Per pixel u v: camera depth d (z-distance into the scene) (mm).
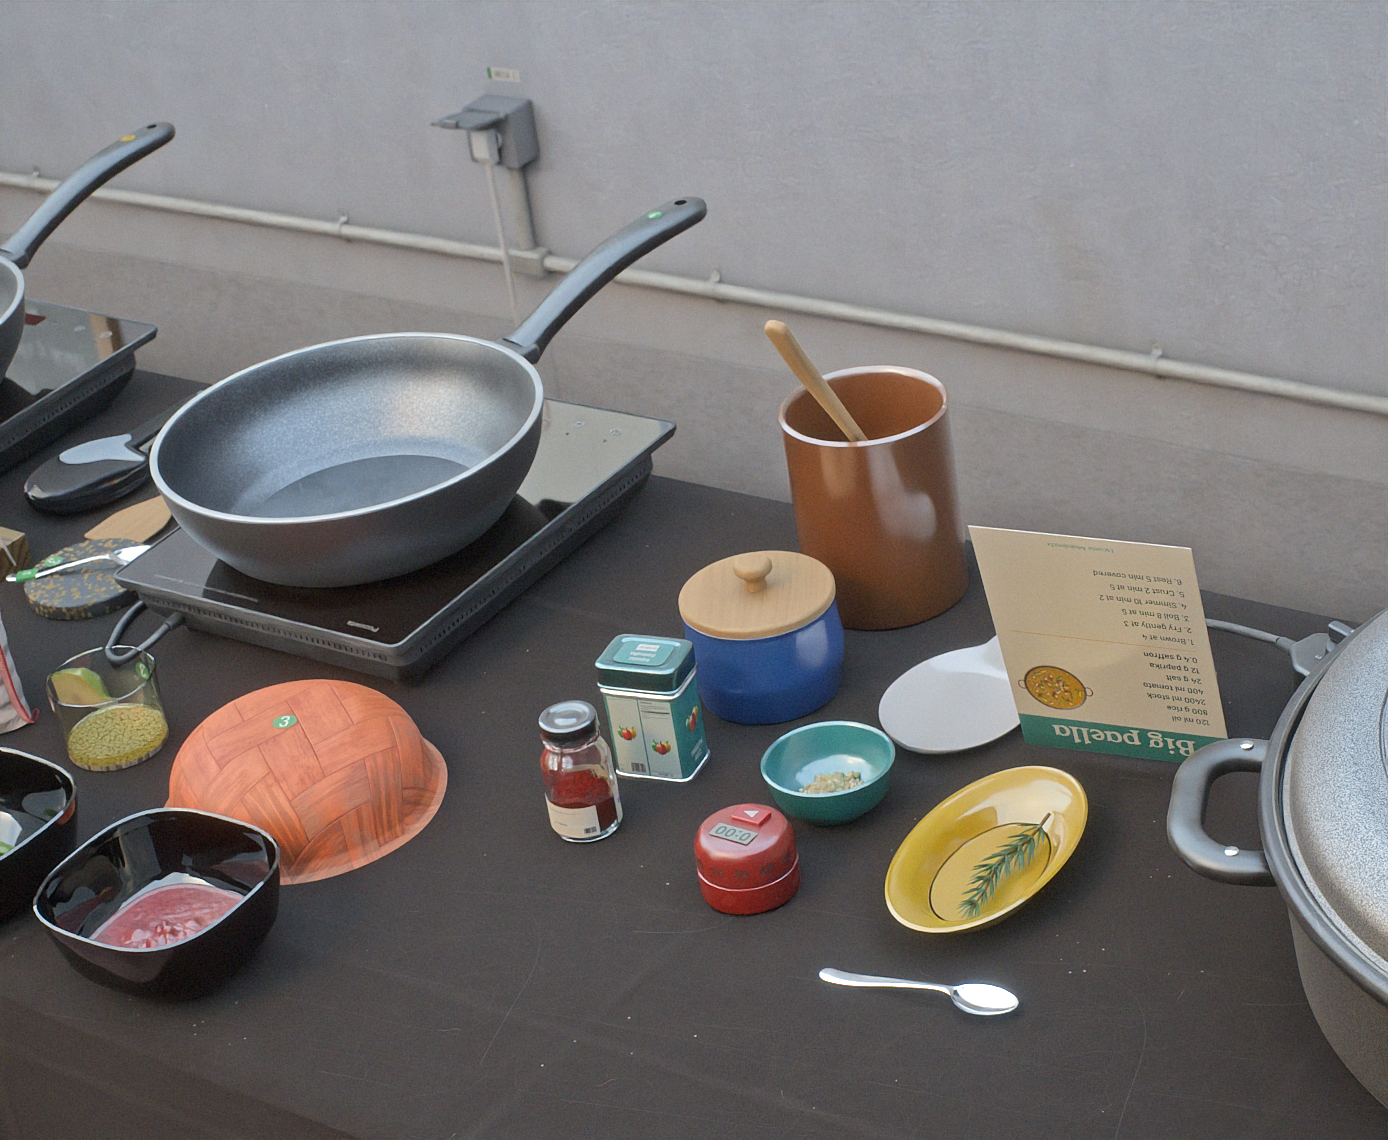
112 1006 2049
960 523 2331
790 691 2218
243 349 4562
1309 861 1778
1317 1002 1807
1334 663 1923
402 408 2542
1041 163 3588
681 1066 1919
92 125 4518
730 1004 1966
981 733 2180
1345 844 1752
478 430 2506
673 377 4091
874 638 2319
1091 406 3722
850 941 2005
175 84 4370
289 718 2206
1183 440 3667
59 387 2751
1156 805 2086
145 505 2651
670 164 3915
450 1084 1933
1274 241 3455
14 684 2375
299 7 4153
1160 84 3439
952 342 3797
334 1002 2022
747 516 2504
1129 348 3646
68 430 2820
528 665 2353
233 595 2379
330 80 4188
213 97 4338
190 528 2348
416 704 2327
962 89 3600
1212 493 3677
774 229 3870
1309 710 1882
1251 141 3407
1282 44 3321
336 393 2547
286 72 4229
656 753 2181
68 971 2090
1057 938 1977
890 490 2267
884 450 2251
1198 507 3699
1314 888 1767
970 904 1995
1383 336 3432
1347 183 3361
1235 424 3611
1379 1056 1731
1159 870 2023
